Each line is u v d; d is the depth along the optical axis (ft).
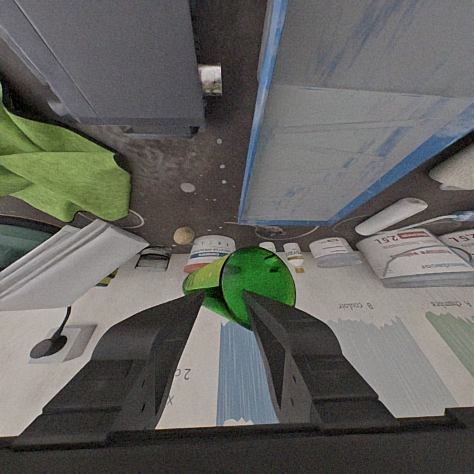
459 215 0.830
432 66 0.310
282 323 0.191
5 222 0.820
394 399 0.898
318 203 0.615
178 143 0.462
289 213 0.679
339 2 0.240
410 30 0.267
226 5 0.245
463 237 1.109
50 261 0.779
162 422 0.840
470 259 0.977
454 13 0.252
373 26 0.262
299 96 0.295
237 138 0.450
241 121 0.407
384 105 0.311
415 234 1.037
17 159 0.413
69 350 0.958
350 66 0.308
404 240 1.040
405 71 0.316
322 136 0.367
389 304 1.265
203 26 0.264
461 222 1.008
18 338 1.103
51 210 0.680
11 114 0.328
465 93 0.317
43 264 0.775
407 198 0.725
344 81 0.328
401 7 0.246
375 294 1.322
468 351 1.052
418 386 0.935
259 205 0.615
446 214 0.903
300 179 0.493
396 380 0.953
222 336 1.111
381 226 0.851
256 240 1.258
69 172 0.461
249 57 0.299
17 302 0.747
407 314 1.213
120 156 0.463
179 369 0.988
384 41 0.278
